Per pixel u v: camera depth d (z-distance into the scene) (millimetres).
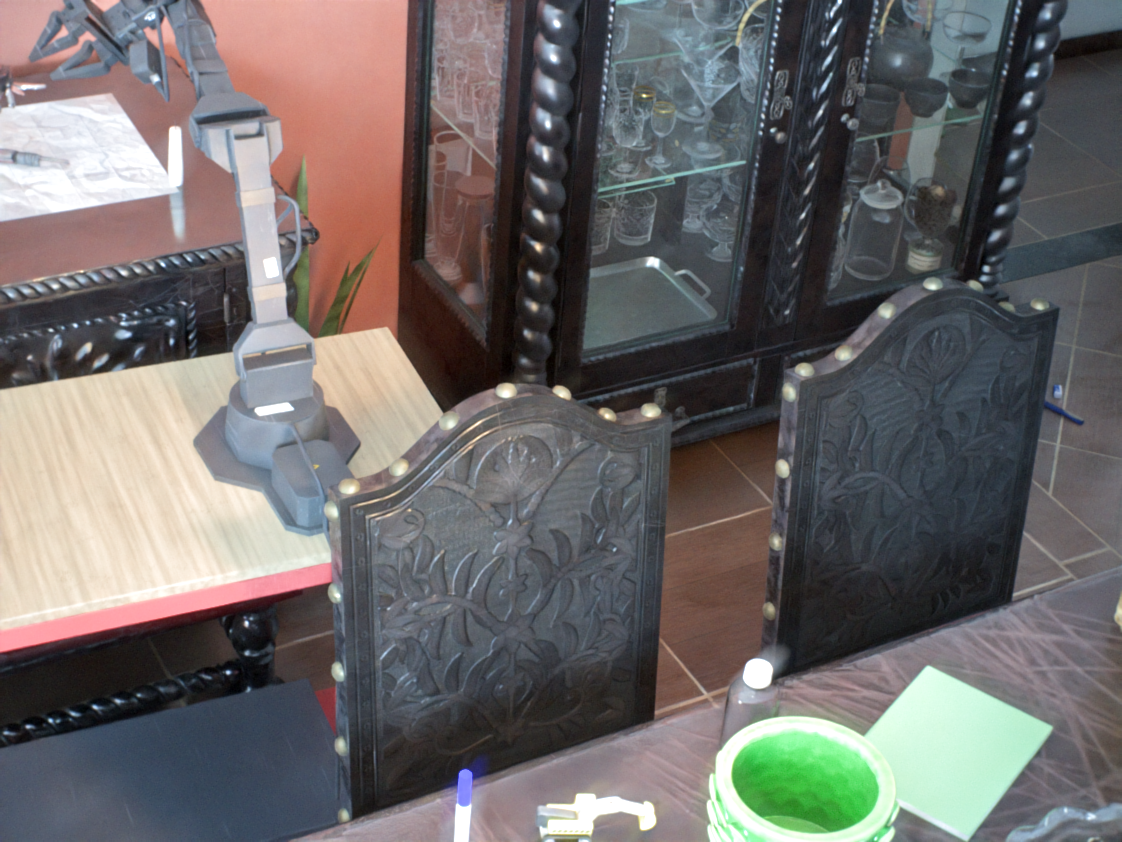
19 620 2324
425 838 2170
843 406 2529
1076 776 2327
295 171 3643
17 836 2805
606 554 2434
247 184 2481
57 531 2456
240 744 2986
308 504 2465
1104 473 4177
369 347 2849
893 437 2601
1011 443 2738
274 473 2530
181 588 2397
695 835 2204
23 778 2896
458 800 2078
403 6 3562
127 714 3371
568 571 2415
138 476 2560
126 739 2977
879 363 2527
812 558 2629
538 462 2313
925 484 2677
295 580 2466
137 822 2843
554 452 2319
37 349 2845
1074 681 2465
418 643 2350
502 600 2383
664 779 2271
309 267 3778
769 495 4023
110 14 2676
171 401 2702
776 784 2196
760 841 2032
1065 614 2571
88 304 2834
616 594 2475
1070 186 5254
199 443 2613
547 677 2481
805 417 2504
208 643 3532
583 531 2397
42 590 2363
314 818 2875
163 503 2517
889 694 2419
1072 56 5946
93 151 3007
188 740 2985
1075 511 4057
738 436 4187
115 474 2559
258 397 2559
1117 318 4708
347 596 2271
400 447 2655
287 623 3592
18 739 3166
